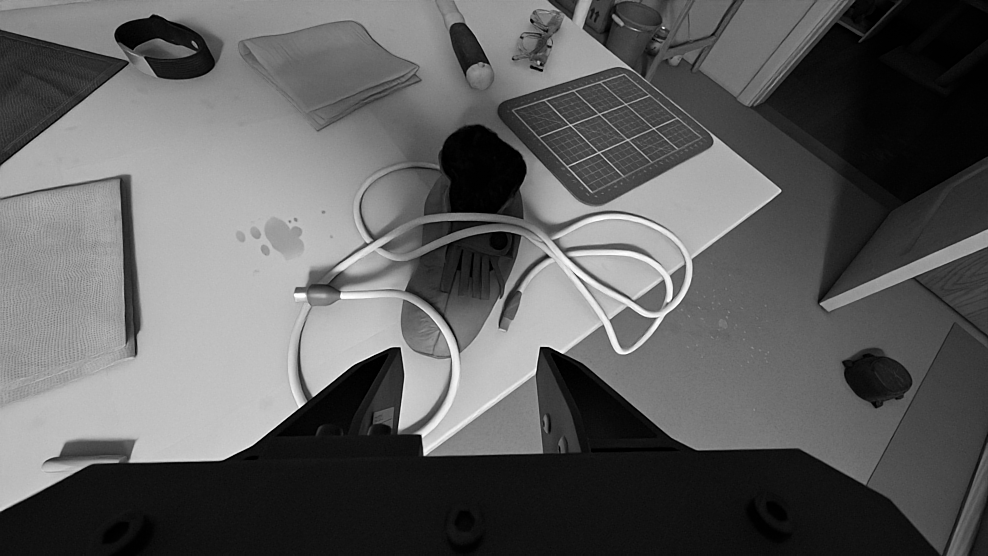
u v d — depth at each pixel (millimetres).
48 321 222
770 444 1022
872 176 1822
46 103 309
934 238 1125
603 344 1095
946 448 1106
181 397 217
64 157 287
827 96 2194
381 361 110
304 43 392
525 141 386
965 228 1005
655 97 474
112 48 358
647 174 391
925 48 2924
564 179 366
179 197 286
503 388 252
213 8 419
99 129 307
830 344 1238
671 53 1746
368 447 53
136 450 201
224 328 242
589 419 108
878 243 1418
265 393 226
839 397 1137
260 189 303
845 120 2076
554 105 428
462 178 245
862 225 1604
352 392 102
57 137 296
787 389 1121
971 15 2518
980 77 2794
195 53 345
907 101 2348
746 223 1483
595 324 290
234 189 298
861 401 1143
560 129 406
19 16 360
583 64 492
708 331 1182
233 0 434
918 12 2692
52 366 211
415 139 364
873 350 1255
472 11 516
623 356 1086
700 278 1292
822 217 1586
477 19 507
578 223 334
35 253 242
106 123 311
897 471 1042
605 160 391
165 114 327
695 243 354
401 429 228
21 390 204
